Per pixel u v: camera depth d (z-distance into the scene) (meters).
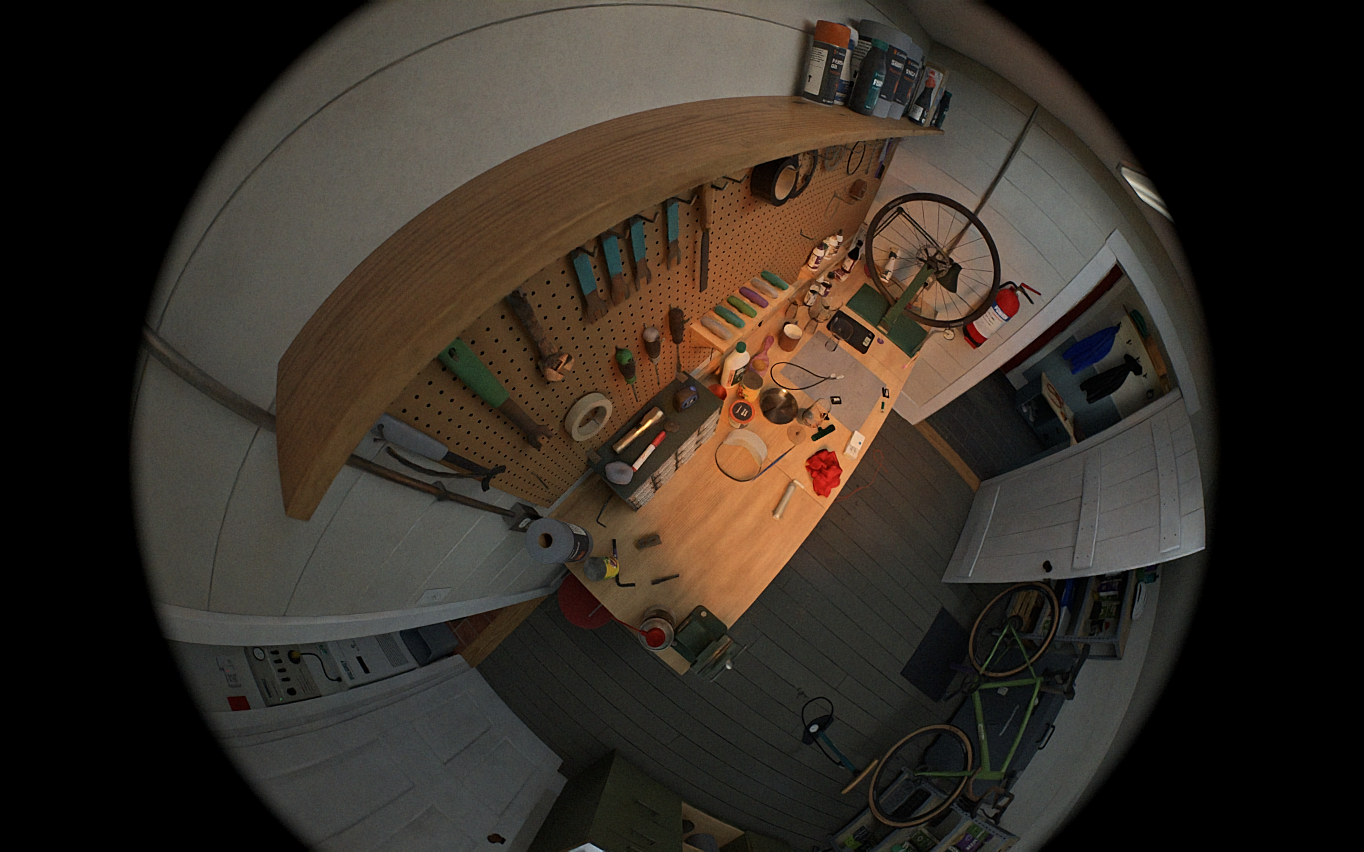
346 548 0.341
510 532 0.835
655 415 0.852
